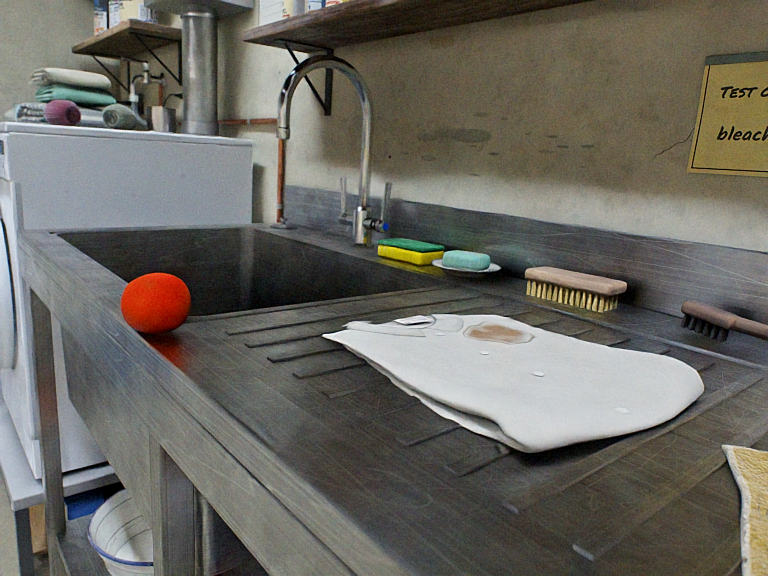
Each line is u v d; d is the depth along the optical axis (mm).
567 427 379
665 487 340
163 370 499
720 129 699
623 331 685
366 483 323
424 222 1103
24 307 1288
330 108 1324
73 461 1425
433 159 1088
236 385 447
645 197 782
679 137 740
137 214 1402
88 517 1323
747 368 574
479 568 260
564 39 854
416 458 362
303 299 1224
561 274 794
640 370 488
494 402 401
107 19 2169
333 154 1338
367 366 517
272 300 1330
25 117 1599
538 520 305
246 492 387
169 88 2097
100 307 654
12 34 2269
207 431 435
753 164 675
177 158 1435
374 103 1206
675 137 744
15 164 1221
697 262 724
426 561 263
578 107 847
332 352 548
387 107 1176
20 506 1330
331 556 309
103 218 1355
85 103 1556
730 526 309
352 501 306
